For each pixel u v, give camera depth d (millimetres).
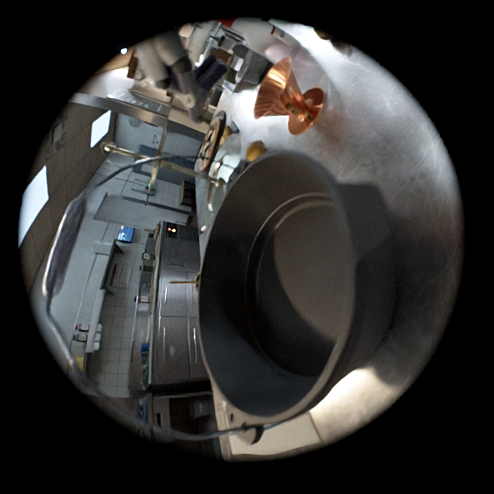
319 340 237
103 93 1894
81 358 1879
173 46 173
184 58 187
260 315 353
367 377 181
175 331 2042
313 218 287
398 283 178
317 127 322
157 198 4830
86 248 3055
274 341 308
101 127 3916
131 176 4958
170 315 2139
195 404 1834
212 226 352
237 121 712
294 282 296
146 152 5289
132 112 1986
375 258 112
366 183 117
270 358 278
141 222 5168
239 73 623
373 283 126
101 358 2158
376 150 221
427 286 154
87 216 3482
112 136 5051
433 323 141
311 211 293
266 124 496
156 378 1670
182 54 183
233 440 353
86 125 3071
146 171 5195
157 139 5516
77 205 155
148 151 5384
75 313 2344
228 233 363
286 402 162
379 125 220
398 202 191
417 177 176
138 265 3331
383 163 211
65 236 142
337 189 129
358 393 183
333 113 293
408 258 174
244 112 664
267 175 265
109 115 4191
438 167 156
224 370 252
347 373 134
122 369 2194
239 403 188
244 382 230
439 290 144
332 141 288
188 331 2114
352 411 181
